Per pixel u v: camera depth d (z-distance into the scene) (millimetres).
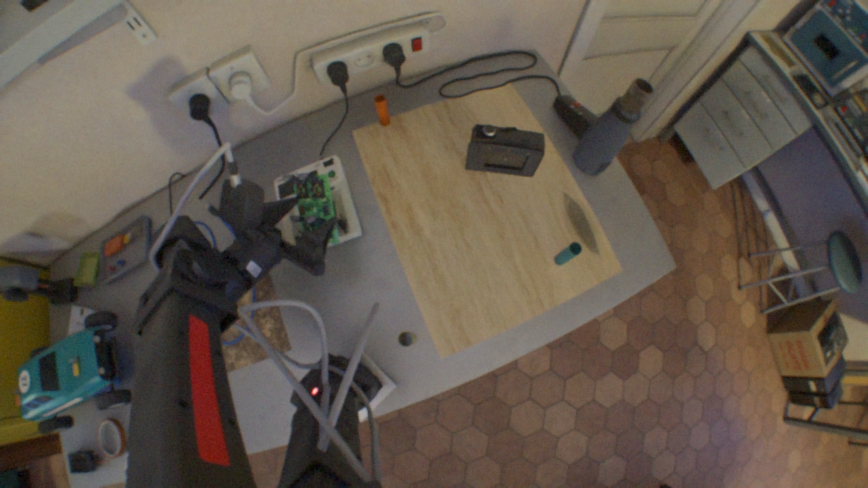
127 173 471
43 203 380
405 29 497
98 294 482
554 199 552
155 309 175
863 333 986
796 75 742
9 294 316
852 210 956
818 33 668
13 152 273
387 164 566
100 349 362
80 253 507
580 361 1304
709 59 967
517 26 601
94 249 511
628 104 396
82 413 403
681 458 1148
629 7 742
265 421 437
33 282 360
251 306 245
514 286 508
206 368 151
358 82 600
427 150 575
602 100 1277
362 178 560
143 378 126
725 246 1472
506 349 482
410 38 503
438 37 566
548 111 613
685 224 1503
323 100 603
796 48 787
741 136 1088
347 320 490
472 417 1236
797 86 740
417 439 1205
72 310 430
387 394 446
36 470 952
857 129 658
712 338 1322
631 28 834
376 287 506
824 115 708
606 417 1229
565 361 1305
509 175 564
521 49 678
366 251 523
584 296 506
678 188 1567
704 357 1295
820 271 1212
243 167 568
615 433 1205
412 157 571
